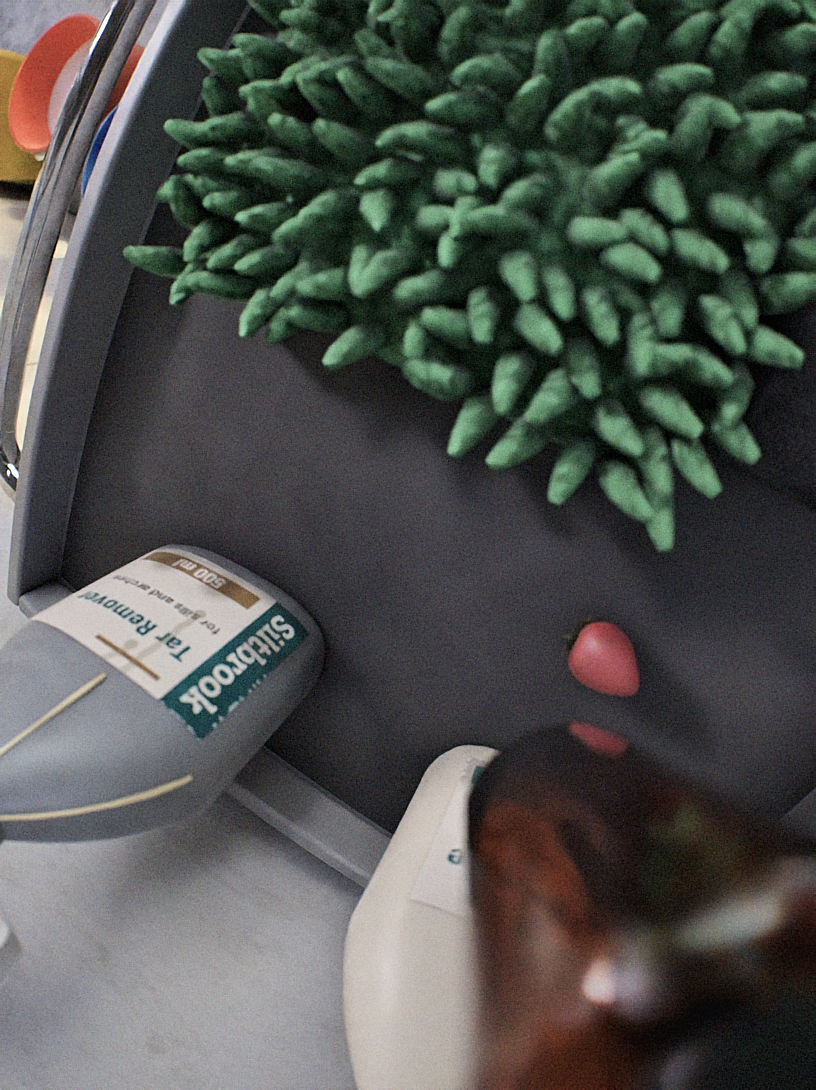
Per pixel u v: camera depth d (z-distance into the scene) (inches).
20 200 42.31
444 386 6.05
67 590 11.92
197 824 11.40
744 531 7.00
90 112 7.64
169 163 7.72
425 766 10.20
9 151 37.10
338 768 10.97
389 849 7.98
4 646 6.82
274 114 5.45
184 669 7.31
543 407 5.77
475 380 6.53
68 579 11.90
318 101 5.41
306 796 11.12
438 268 6.20
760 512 6.84
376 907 6.65
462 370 6.35
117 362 9.36
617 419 5.80
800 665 7.29
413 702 9.75
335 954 10.44
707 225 5.10
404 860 7.30
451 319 5.83
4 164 37.64
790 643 7.25
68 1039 6.53
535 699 8.95
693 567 7.41
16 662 6.43
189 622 8.06
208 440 9.27
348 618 9.57
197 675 7.35
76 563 11.59
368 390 8.07
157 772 6.29
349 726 10.45
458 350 6.49
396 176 5.63
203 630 8.05
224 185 6.23
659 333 5.38
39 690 6.17
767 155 4.49
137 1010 7.64
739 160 4.41
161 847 10.54
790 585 7.00
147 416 9.53
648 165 4.80
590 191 5.14
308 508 9.08
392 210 5.86
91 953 8.05
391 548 8.84
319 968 10.03
